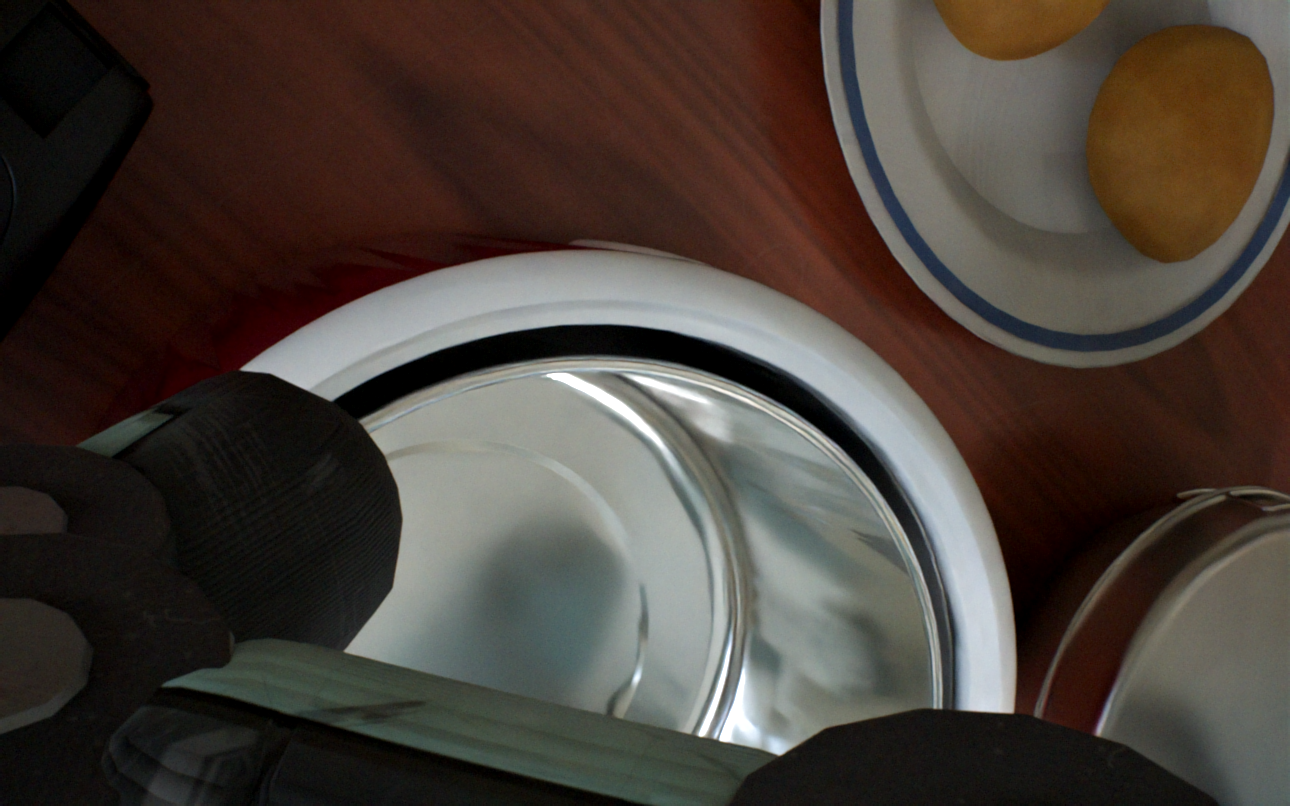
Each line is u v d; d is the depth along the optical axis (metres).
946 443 0.270
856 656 0.312
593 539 0.341
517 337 0.308
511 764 0.052
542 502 0.334
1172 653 0.383
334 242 0.343
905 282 0.407
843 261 0.398
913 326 0.411
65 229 0.293
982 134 0.405
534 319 0.236
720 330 0.249
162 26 0.316
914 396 0.266
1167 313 0.426
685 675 0.359
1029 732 0.056
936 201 0.388
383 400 0.246
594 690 0.349
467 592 0.331
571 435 0.334
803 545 0.319
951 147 0.401
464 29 0.344
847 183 0.394
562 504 0.336
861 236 0.399
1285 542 0.394
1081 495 0.450
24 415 0.321
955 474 0.271
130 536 0.087
